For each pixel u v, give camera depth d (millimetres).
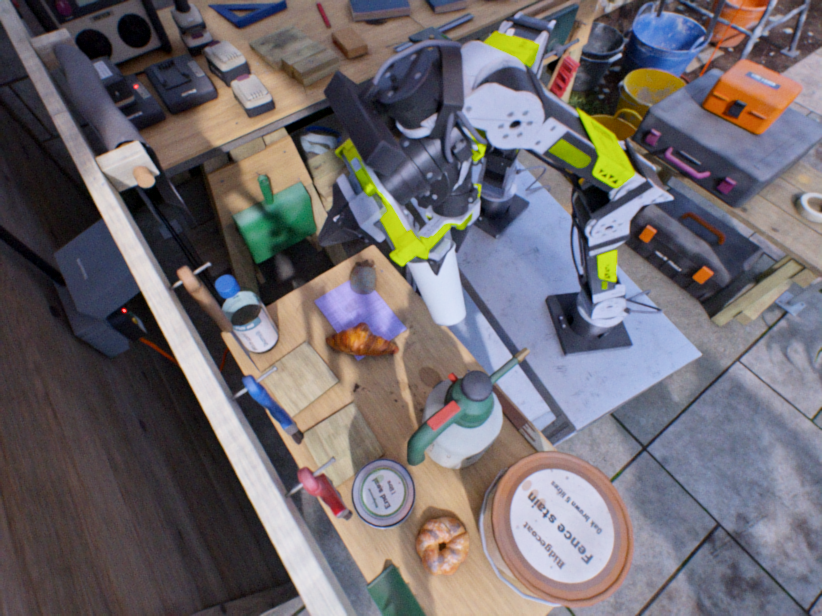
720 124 1472
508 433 846
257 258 1429
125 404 899
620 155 489
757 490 1457
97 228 896
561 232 1042
